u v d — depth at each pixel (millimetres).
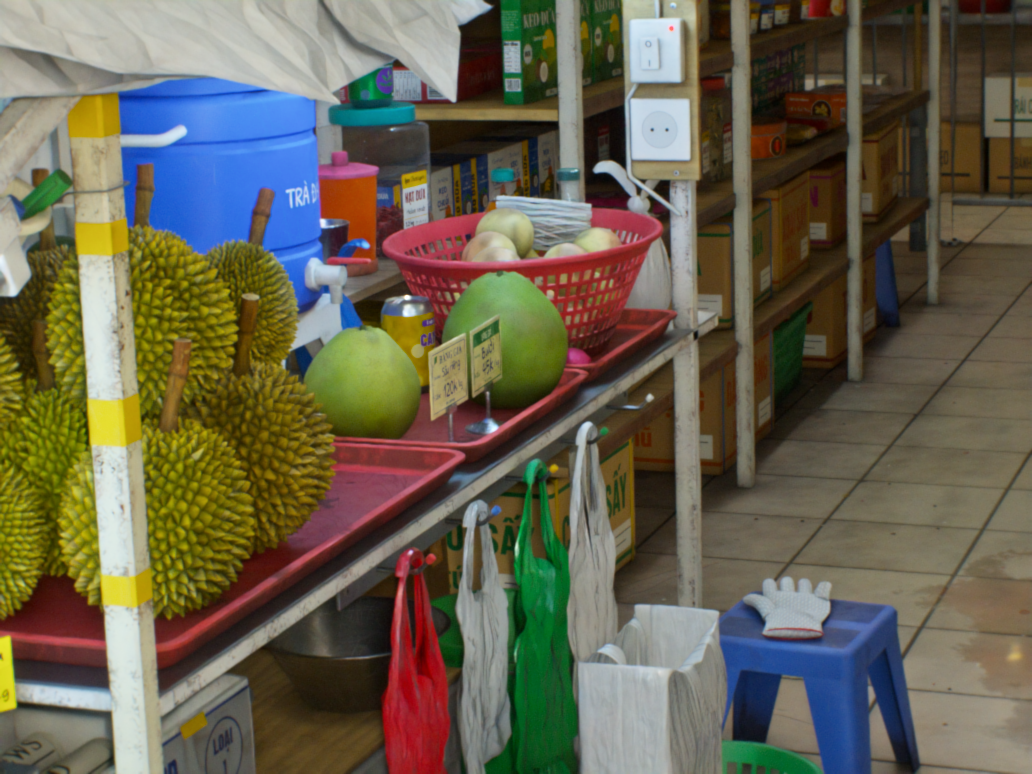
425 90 3869
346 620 2992
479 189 4312
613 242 3206
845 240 5971
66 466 2145
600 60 4135
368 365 2623
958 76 8941
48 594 2167
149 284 2064
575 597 2831
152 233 2149
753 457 4828
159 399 2104
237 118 2683
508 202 3249
